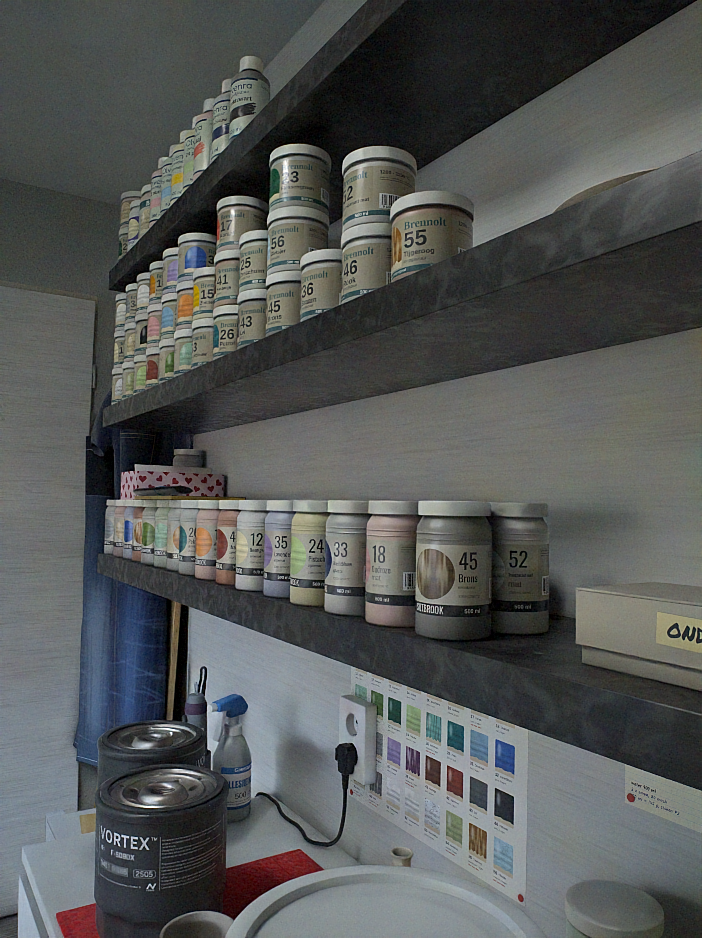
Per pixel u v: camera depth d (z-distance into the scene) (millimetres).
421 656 689
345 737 1220
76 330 2390
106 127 1979
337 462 1331
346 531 843
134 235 1712
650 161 791
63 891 1065
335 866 1167
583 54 847
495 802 946
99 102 1853
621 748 496
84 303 2408
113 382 1780
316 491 1392
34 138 2041
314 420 1412
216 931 810
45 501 2316
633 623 552
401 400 1170
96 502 2246
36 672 2278
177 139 2044
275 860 1175
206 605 1162
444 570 694
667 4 754
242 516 1078
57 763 2301
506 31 809
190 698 1558
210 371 1196
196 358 1291
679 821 723
